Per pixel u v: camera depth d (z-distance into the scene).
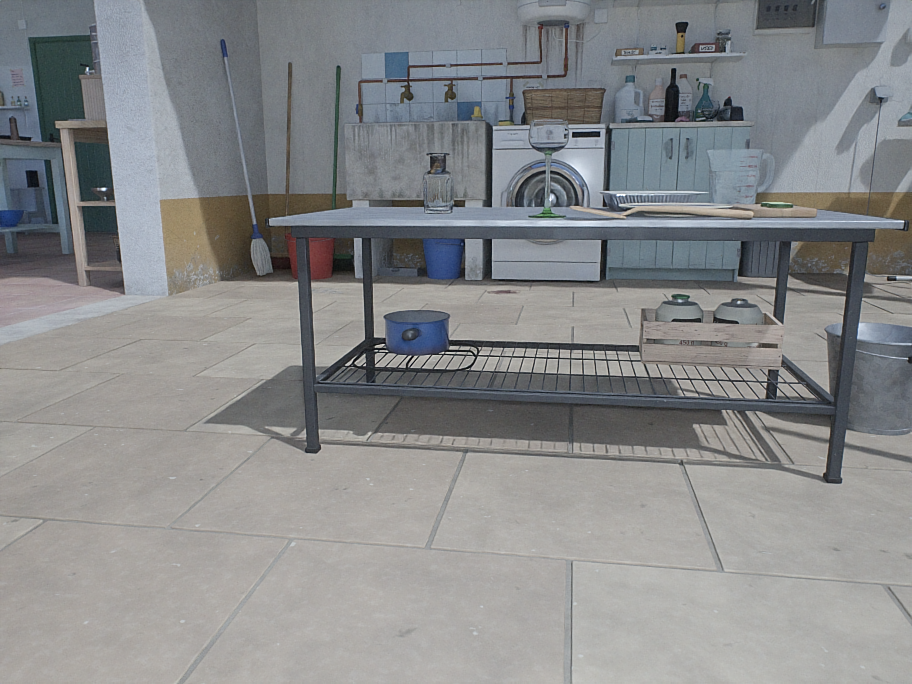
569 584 1.048
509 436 1.637
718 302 3.359
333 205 4.506
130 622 0.958
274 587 1.037
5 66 7.818
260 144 4.651
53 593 1.026
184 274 3.785
